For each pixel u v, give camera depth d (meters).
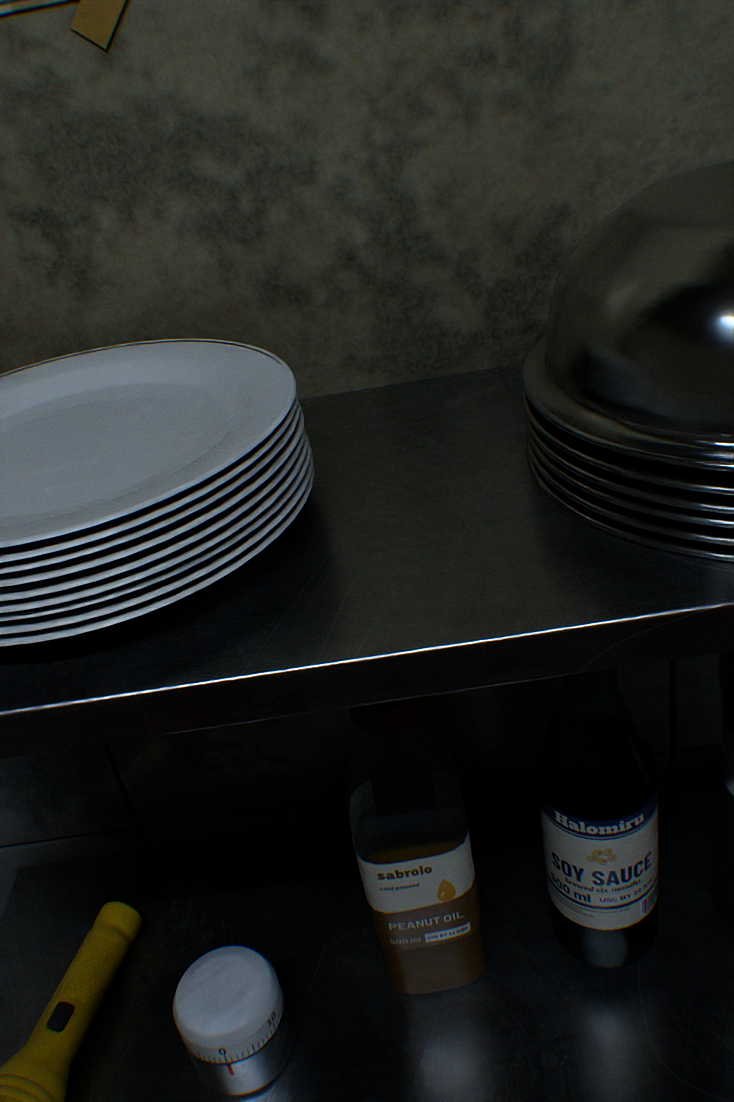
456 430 0.482
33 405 0.470
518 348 0.542
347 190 0.495
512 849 0.680
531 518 0.399
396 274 0.518
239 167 0.488
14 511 0.375
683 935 0.603
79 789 0.704
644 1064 0.539
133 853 0.734
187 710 0.346
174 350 0.480
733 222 0.340
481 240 0.511
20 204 0.493
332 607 0.367
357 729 0.684
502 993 0.589
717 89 0.477
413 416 0.505
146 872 0.716
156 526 0.341
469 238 0.510
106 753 0.685
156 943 0.661
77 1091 0.579
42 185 0.489
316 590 0.379
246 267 0.514
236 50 0.461
